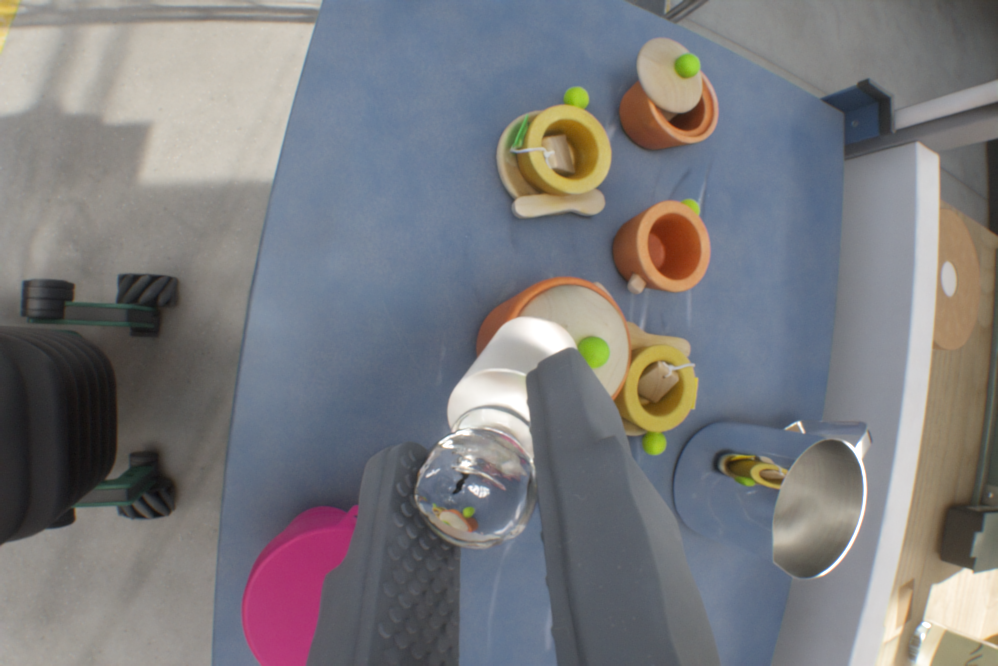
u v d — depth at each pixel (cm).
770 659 44.8
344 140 32.0
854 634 40.9
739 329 42.3
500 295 35.5
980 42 226.1
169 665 109.3
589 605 7.0
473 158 34.8
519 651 36.3
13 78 95.8
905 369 41.8
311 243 31.5
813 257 45.3
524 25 35.9
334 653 8.8
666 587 6.9
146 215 108.3
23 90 96.9
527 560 36.4
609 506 8.1
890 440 42.1
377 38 32.5
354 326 32.5
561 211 35.2
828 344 46.0
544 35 36.4
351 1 31.9
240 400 30.3
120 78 104.7
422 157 33.7
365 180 32.5
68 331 81.4
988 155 222.0
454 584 11.7
